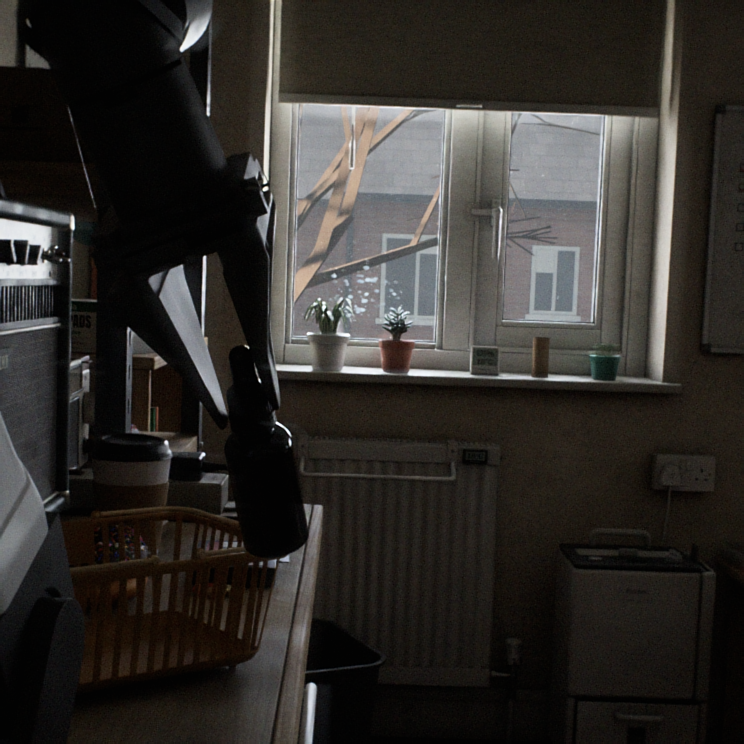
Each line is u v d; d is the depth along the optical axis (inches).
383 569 120.00
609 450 123.05
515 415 122.63
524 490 123.32
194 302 82.00
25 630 16.32
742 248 120.91
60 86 21.89
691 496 123.55
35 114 55.72
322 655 111.12
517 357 129.22
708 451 123.16
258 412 22.92
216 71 119.33
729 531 123.91
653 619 113.27
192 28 24.00
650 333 127.99
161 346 22.17
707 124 120.28
